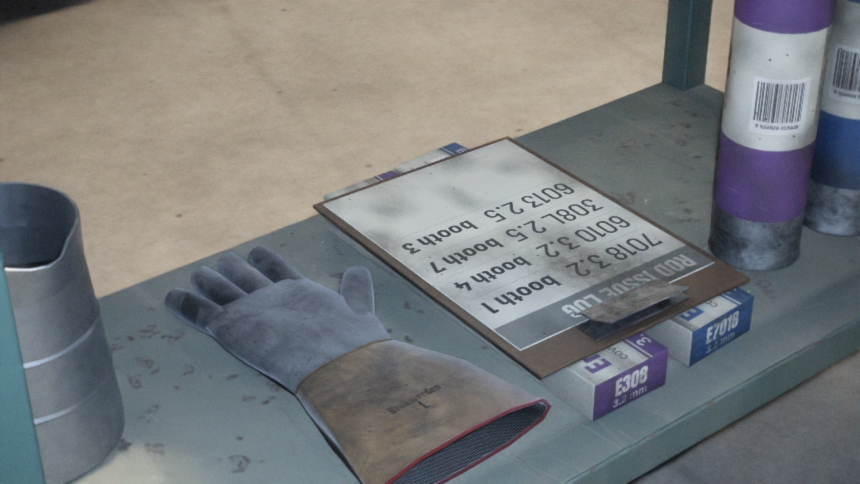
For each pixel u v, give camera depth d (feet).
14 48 7.525
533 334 3.717
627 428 3.598
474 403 3.504
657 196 4.579
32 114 6.872
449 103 6.941
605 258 4.025
